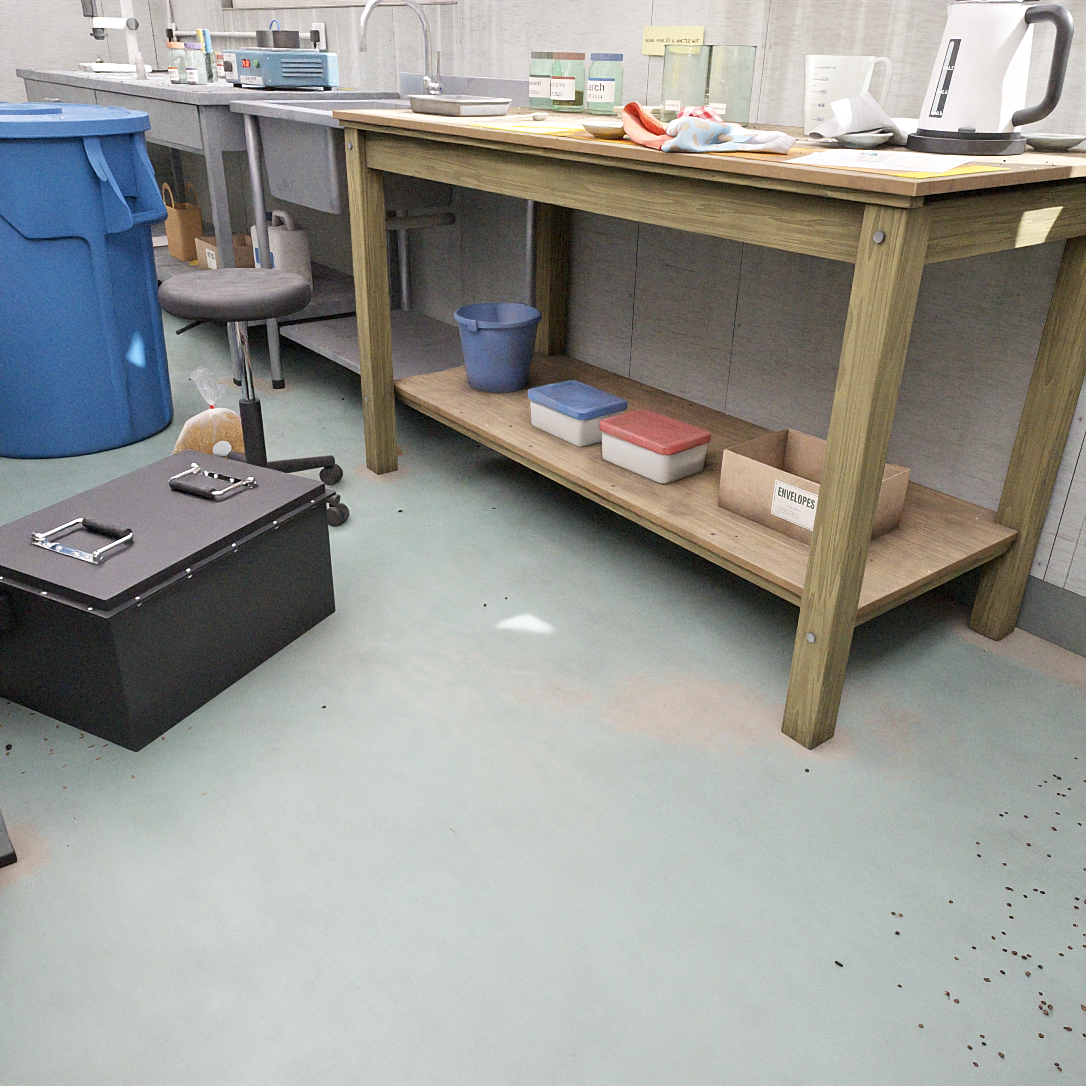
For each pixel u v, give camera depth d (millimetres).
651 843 1447
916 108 1905
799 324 2252
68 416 2681
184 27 4547
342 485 2604
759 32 2137
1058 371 1735
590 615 2028
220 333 3940
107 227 2556
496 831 1463
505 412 2426
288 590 1868
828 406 2248
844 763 1620
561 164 1786
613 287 2713
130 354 2739
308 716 1704
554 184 1816
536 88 2474
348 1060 1130
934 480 2083
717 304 2431
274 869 1387
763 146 1503
